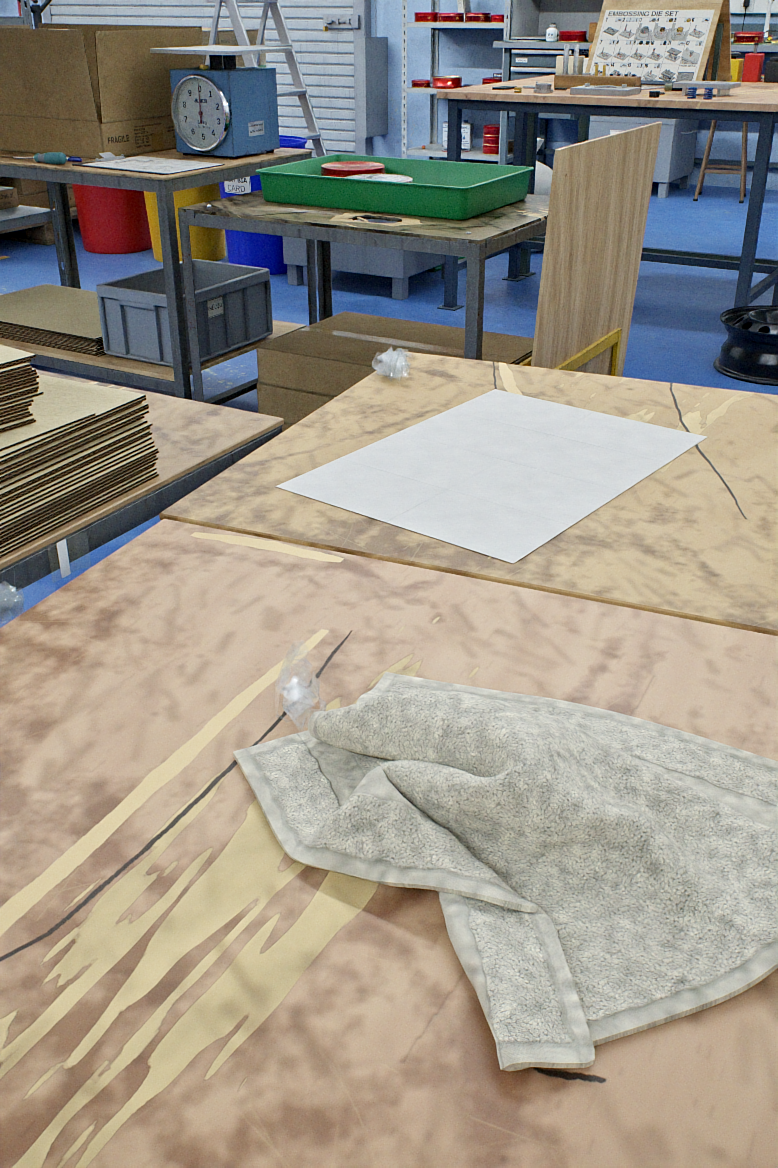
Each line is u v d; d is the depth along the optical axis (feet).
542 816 2.093
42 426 3.546
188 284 9.311
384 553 3.413
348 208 8.945
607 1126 1.681
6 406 3.484
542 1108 1.708
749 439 4.287
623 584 3.229
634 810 2.142
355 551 3.432
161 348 10.006
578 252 8.118
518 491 3.833
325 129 28.237
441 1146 1.652
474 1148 1.649
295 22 27.456
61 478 3.572
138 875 2.160
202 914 2.068
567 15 24.047
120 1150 1.648
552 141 25.694
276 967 1.955
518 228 8.330
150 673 2.807
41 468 3.499
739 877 2.090
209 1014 1.865
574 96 12.803
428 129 27.104
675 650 2.901
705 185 24.371
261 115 10.096
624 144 8.299
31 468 3.484
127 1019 1.857
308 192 9.054
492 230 8.162
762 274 16.562
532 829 2.105
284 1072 1.765
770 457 4.119
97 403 3.780
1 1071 1.770
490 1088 1.739
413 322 10.399
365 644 2.931
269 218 8.647
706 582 3.239
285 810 2.306
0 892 2.121
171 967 1.956
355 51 26.914
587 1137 1.665
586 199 7.960
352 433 4.358
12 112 10.212
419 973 1.942
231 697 2.709
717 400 4.704
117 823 2.293
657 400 4.707
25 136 10.269
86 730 2.589
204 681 2.773
